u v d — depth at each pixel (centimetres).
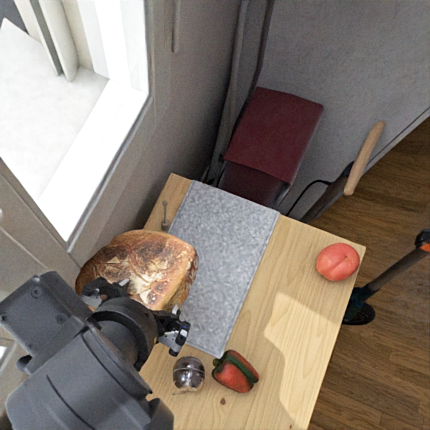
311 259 68.8
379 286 105.5
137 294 42.1
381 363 135.5
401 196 153.9
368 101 92.6
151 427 14.4
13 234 26.1
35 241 29.6
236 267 68.2
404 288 143.2
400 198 153.7
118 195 44.7
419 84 88.4
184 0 52.0
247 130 90.1
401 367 135.1
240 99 104.8
